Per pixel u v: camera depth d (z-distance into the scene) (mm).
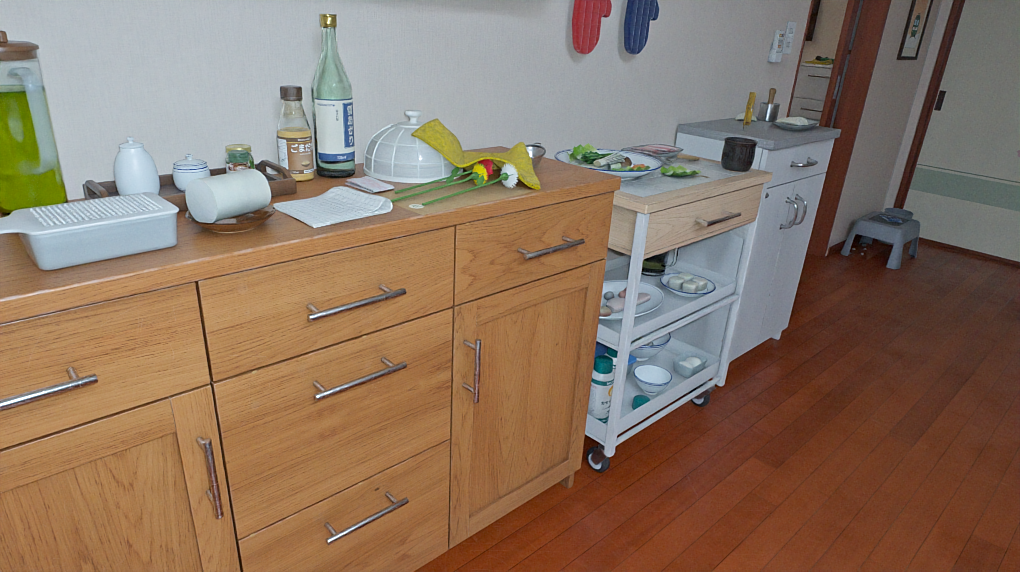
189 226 945
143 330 816
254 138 1235
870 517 1689
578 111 1839
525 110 1697
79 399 790
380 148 1253
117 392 819
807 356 2516
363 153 1409
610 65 1868
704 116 2304
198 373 886
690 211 1584
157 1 1051
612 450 1713
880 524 1666
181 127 1140
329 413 1067
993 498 1781
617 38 1850
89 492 844
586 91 1834
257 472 1007
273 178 1173
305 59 1252
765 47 2439
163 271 802
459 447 1329
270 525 1061
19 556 808
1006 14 3450
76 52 999
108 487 859
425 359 1178
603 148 1971
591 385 1747
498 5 1525
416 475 1266
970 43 3598
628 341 1582
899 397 2262
